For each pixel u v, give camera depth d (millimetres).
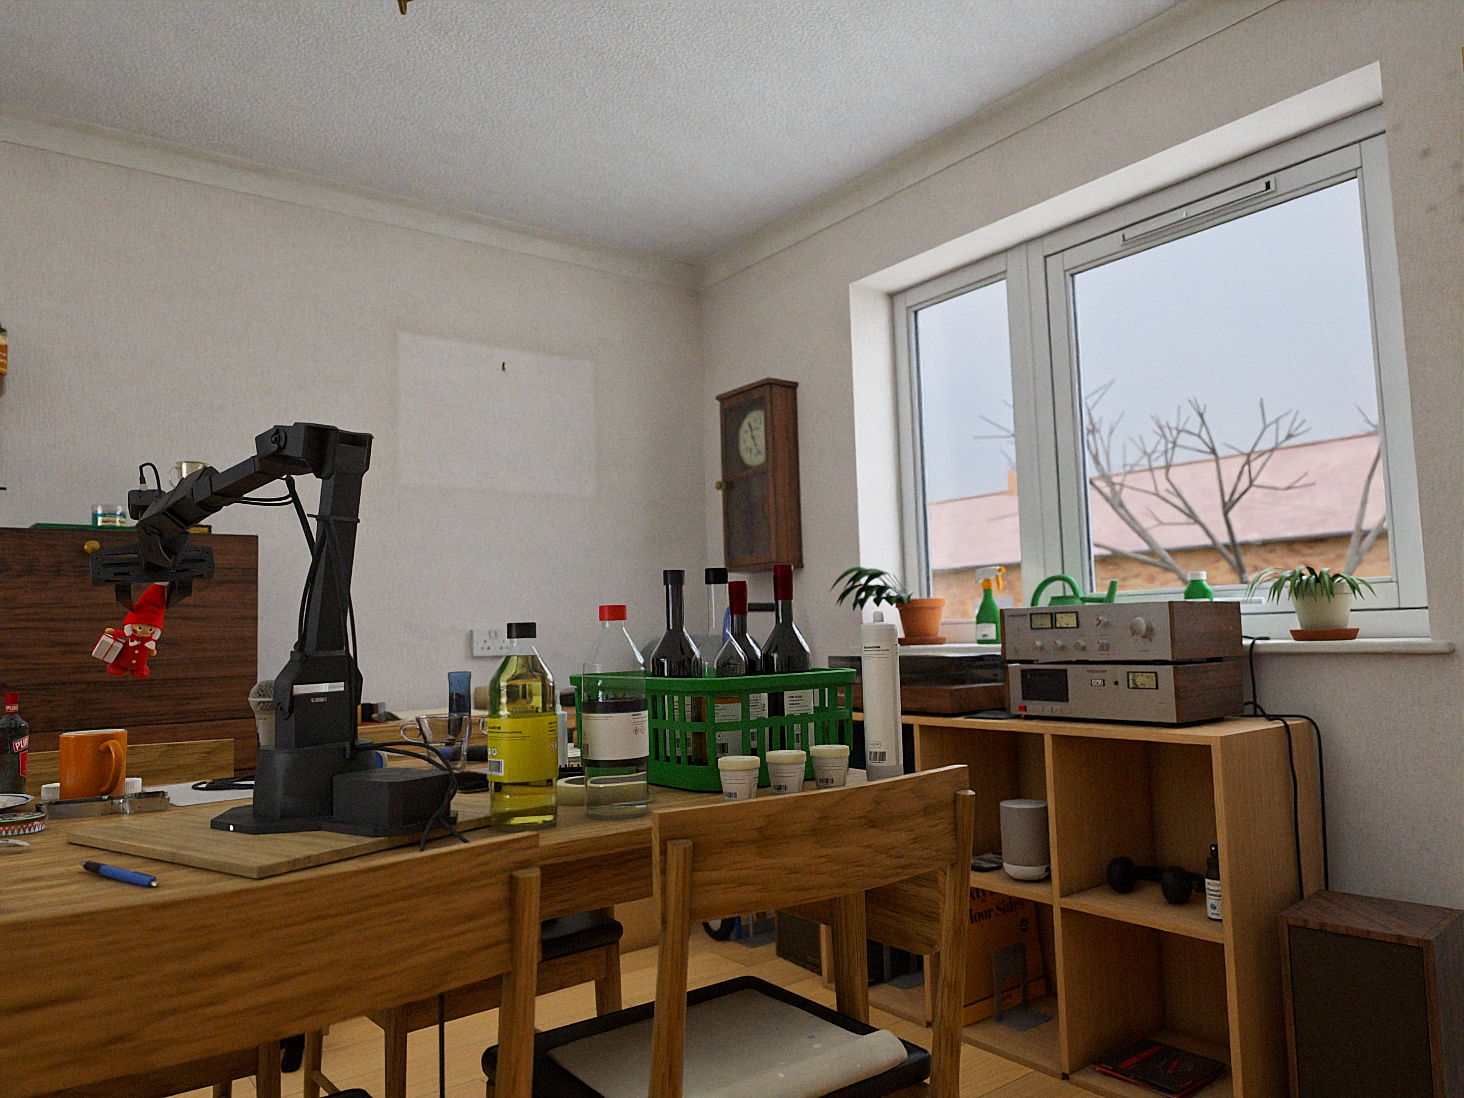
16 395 2643
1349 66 2119
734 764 1212
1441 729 1956
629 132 2888
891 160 3097
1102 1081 2052
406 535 3242
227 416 2950
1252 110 2282
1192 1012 2264
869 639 1380
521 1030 810
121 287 2812
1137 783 2325
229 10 2270
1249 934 1859
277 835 1040
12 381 2641
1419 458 1998
